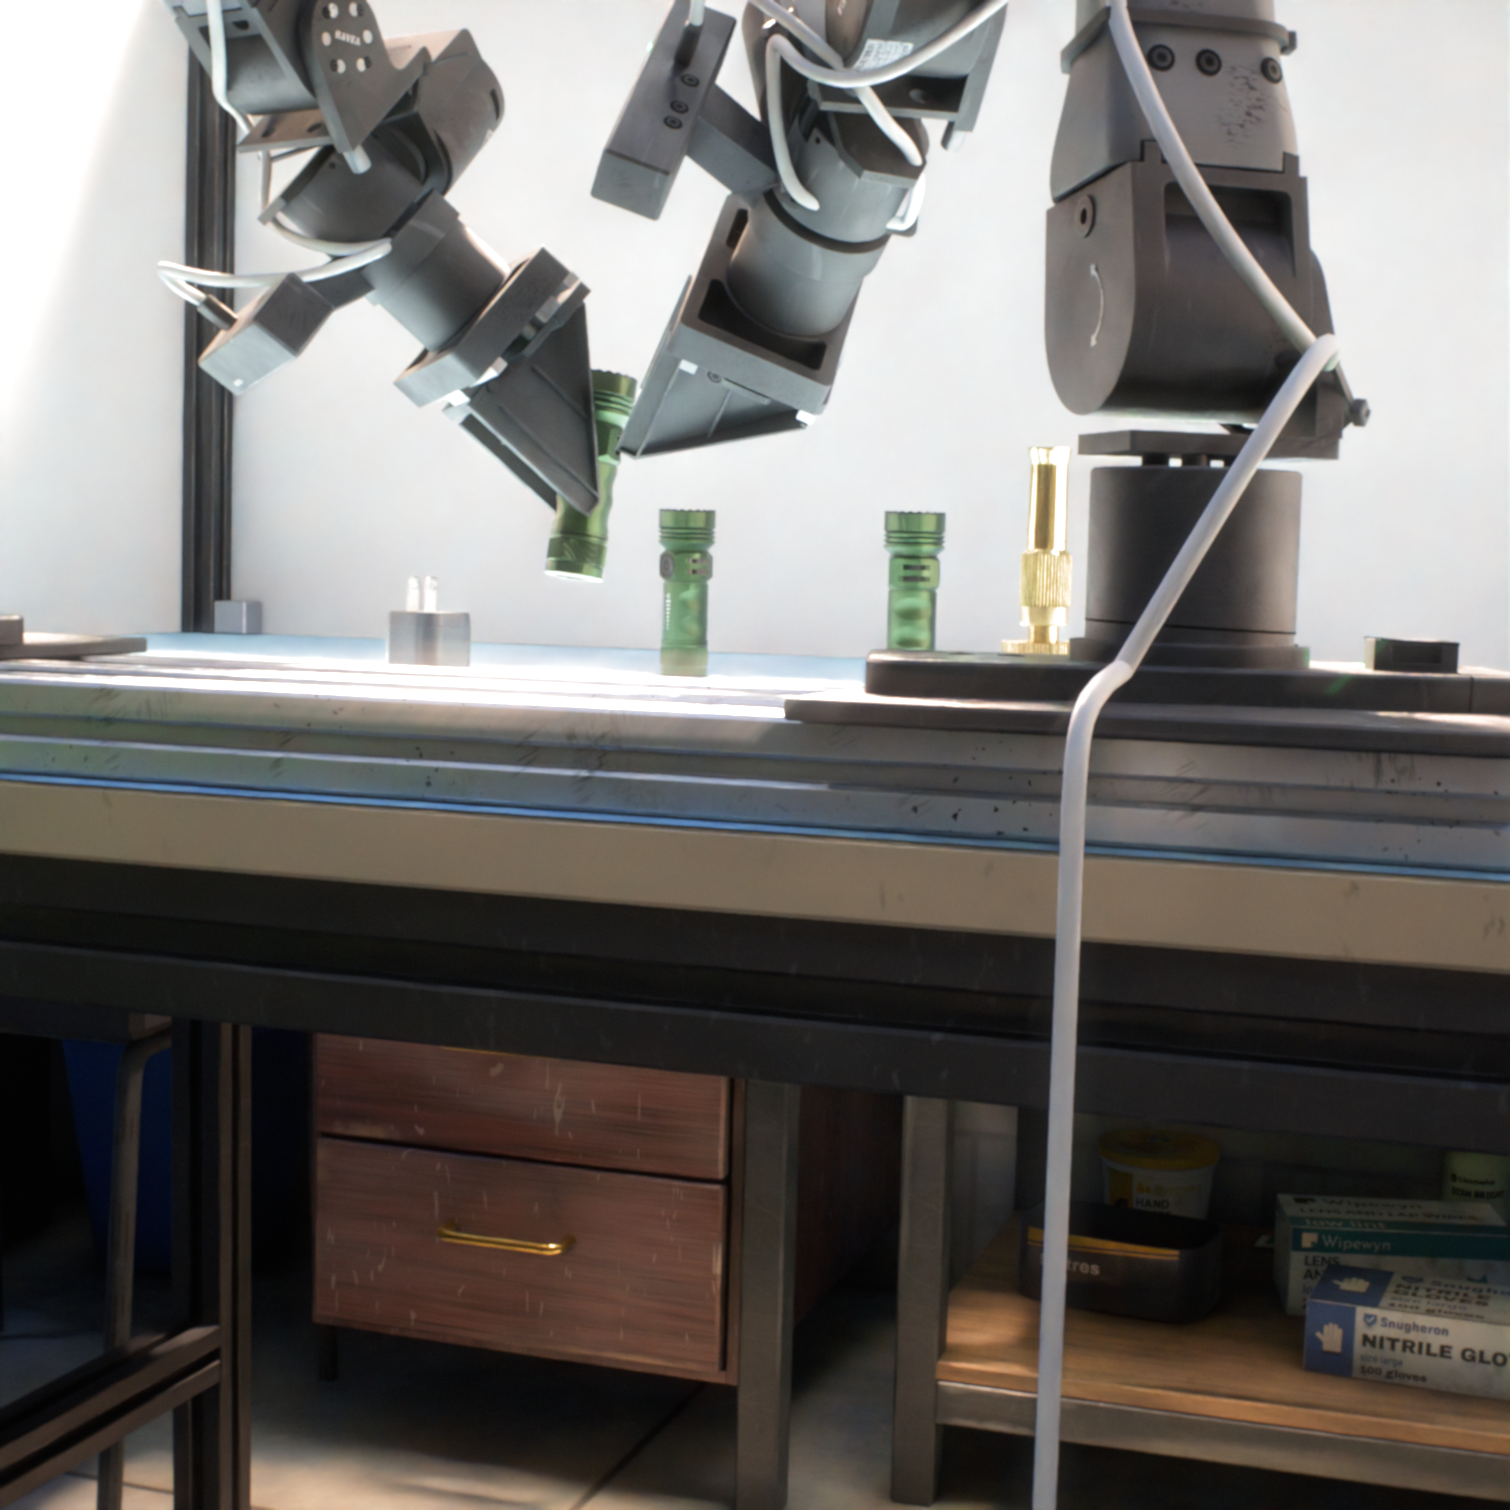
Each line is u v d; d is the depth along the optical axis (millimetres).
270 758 685
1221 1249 2264
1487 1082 575
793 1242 2066
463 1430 2252
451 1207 2121
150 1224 2686
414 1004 673
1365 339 1579
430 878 657
